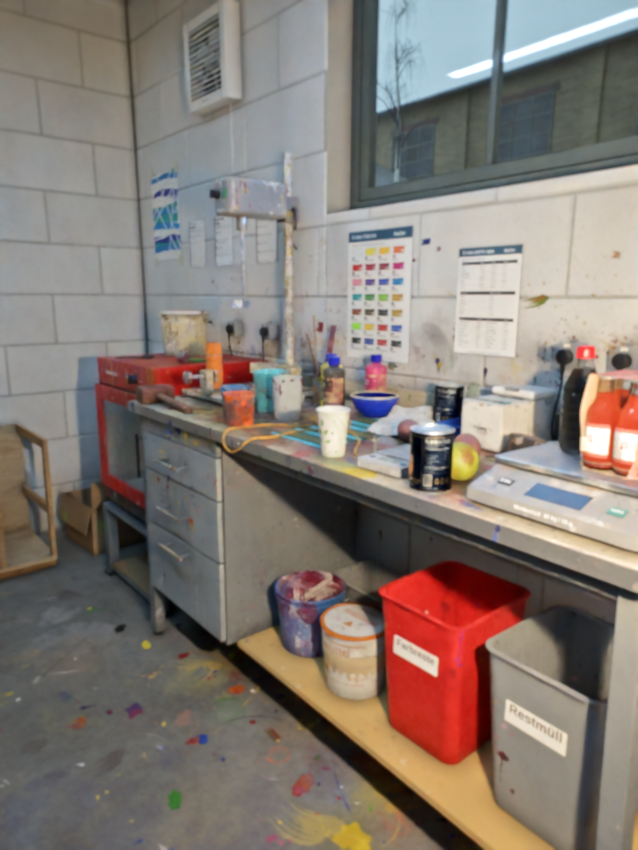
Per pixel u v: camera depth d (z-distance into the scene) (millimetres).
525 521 1064
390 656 1551
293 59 2314
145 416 2211
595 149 1629
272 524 2018
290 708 2002
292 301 2376
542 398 1581
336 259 2268
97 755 1807
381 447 1573
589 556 937
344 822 1581
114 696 2064
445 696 1433
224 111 2705
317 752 1814
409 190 2120
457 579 1708
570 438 1202
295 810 1616
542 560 1049
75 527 3195
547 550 990
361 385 2216
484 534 1082
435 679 1447
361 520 2345
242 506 1934
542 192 1625
